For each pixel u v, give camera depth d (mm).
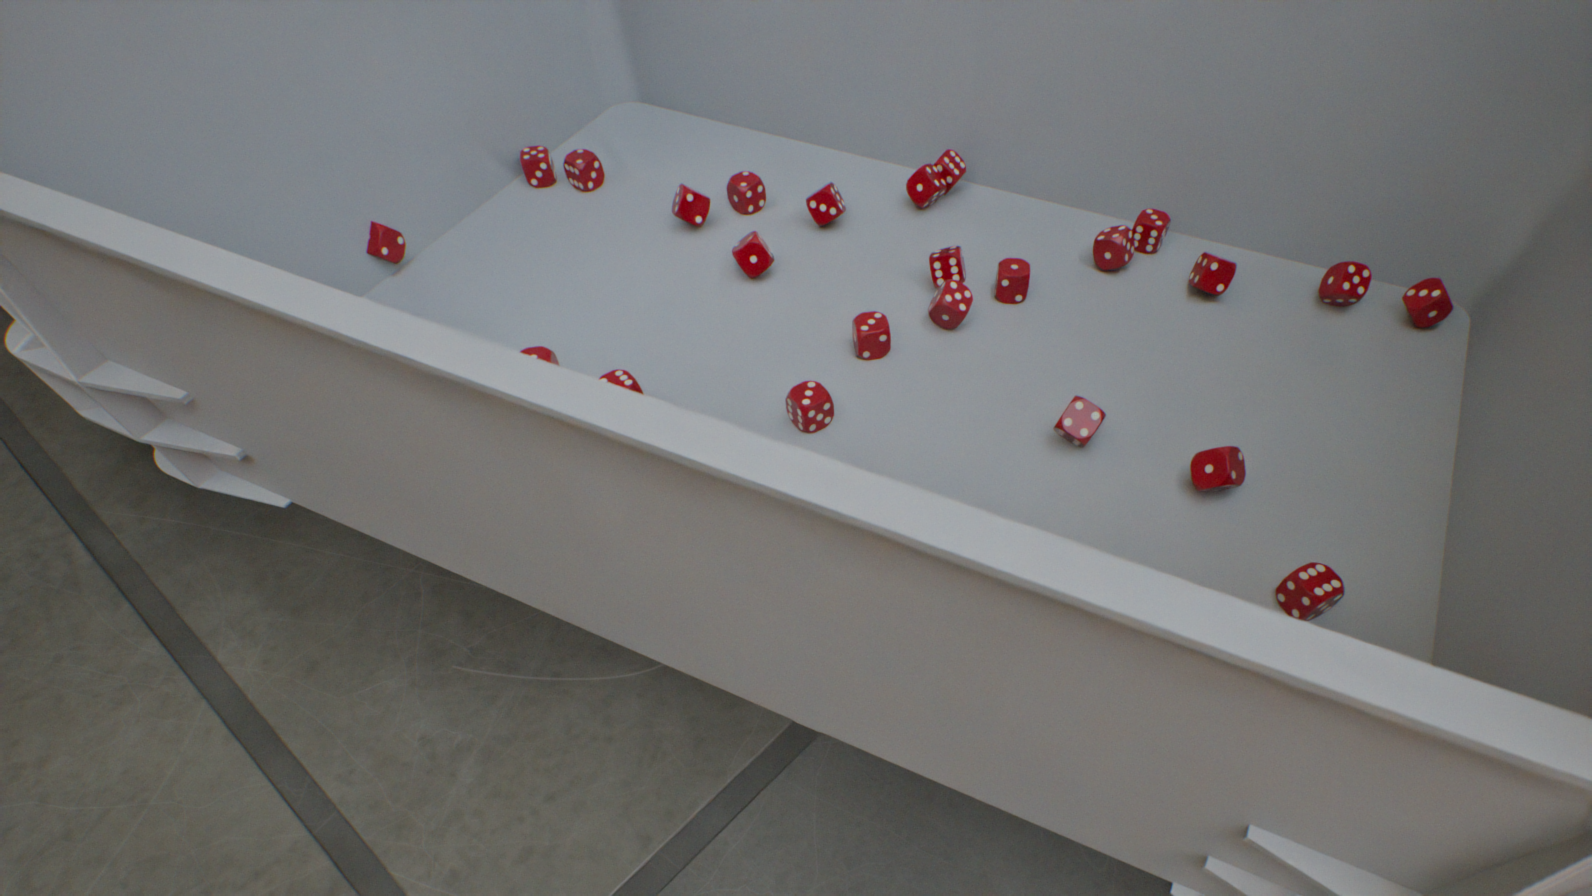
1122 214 440
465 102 421
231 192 339
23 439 366
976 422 357
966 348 384
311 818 269
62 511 343
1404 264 401
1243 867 226
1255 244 423
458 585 321
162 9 299
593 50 484
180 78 311
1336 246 407
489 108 435
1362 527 324
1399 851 184
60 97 282
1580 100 328
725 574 221
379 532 325
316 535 335
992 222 441
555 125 478
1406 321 394
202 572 324
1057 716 203
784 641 239
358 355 212
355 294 403
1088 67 393
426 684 296
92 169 297
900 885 256
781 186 462
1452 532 317
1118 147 415
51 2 270
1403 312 398
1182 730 183
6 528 337
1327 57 351
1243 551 317
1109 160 422
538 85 458
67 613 313
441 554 313
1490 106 341
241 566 326
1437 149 360
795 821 268
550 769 278
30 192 219
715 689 295
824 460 164
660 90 503
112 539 335
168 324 251
